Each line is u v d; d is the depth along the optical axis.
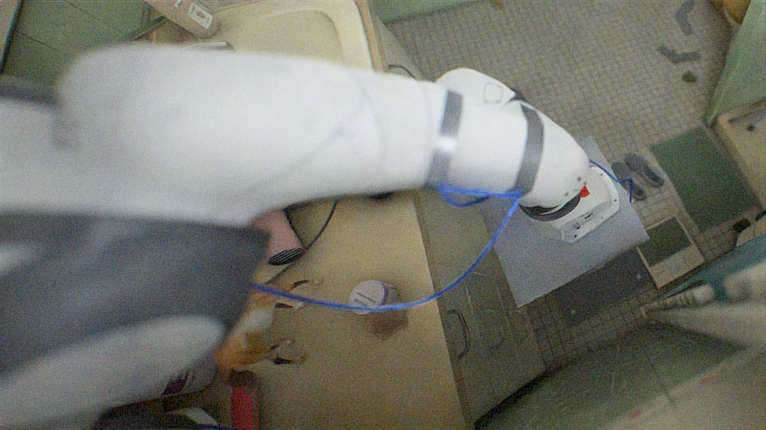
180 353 0.168
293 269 0.640
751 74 1.485
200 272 0.169
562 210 0.604
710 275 0.362
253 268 0.203
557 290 1.438
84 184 0.154
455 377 0.589
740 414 0.205
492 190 0.368
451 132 0.281
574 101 1.838
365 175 0.237
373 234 0.673
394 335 0.605
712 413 0.226
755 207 1.650
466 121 0.302
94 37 0.673
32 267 0.132
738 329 0.213
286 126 0.190
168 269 0.158
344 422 0.552
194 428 0.362
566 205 0.604
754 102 1.767
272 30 0.887
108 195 0.156
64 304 0.134
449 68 1.880
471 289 0.896
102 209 0.153
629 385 0.428
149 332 0.154
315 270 0.641
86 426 0.232
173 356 0.166
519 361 1.022
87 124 0.148
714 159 1.738
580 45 1.997
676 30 2.086
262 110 0.182
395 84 0.258
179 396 0.554
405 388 0.575
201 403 0.552
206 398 0.555
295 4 0.880
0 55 0.451
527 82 1.871
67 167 0.154
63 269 0.137
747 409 0.207
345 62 0.817
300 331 0.600
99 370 0.144
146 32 0.656
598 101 1.847
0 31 0.460
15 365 0.126
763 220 1.325
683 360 0.424
